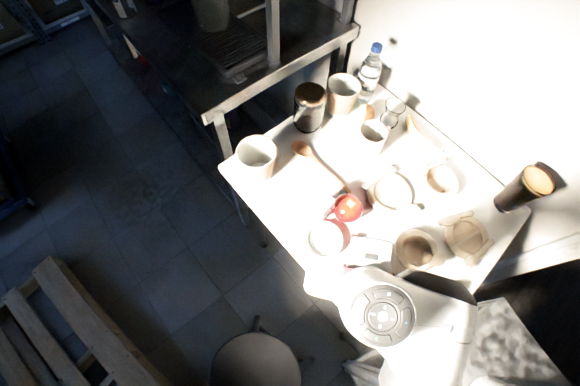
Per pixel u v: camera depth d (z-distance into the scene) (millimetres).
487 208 806
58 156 1772
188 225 1565
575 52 542
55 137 1844
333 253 732
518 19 583
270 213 802
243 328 1330
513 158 779
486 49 673
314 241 758
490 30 640
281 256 1492
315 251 742
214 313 1360
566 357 1243
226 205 1619
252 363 880
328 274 515
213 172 1483
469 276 717
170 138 1827
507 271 1018
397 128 936
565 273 1422
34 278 1321
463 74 763
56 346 1162
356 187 838
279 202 817
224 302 1385
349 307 327
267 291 1411
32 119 1923
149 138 1829
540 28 563
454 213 799
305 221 792
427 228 780
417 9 754
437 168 835
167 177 1699
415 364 324
